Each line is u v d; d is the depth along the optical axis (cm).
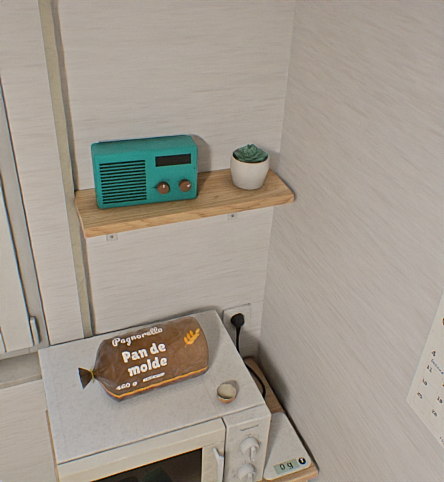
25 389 143.5
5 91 102.0
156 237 132.0
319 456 140.4
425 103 83.0
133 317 143.2
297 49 115.3
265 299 155.8
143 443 112.8
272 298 150.9
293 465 137.0
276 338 153.2
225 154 126.3
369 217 101.7
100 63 105.3
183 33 107.9
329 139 109.8
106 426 115.5
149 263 135.5
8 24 96.2
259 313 159.6
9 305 131.6
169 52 108.9
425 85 82.4
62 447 111.1
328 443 134.2
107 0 99.7
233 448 121.9
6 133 111.2
